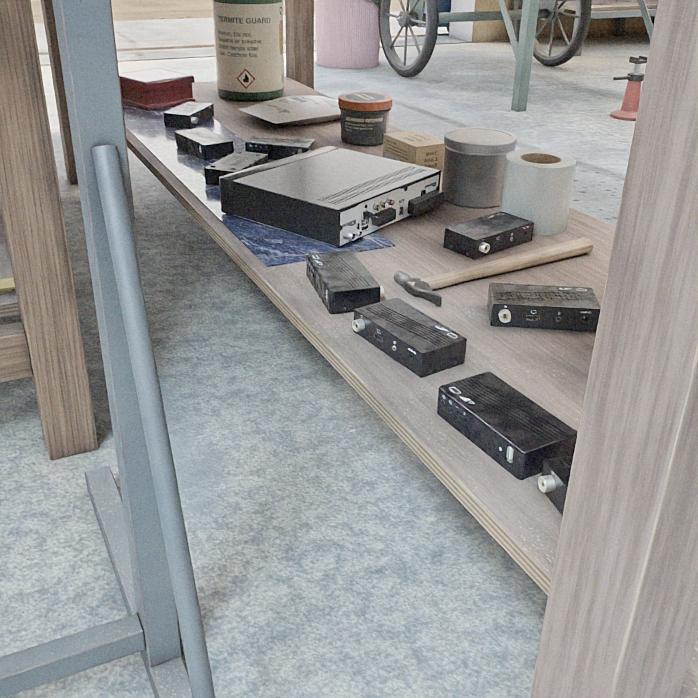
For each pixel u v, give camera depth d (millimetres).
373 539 937
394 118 2807
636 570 406
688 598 435
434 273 1064
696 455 379
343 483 1027
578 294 943
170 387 1222
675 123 332
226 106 1914
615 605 427
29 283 943
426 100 3079
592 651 453
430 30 3228
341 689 757
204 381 1240
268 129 1727
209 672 578
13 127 864
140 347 535
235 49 1906
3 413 1152
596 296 1010
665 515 389
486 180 1276
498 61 3893
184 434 1115
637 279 368
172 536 556
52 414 1028
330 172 1255
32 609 836
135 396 611
